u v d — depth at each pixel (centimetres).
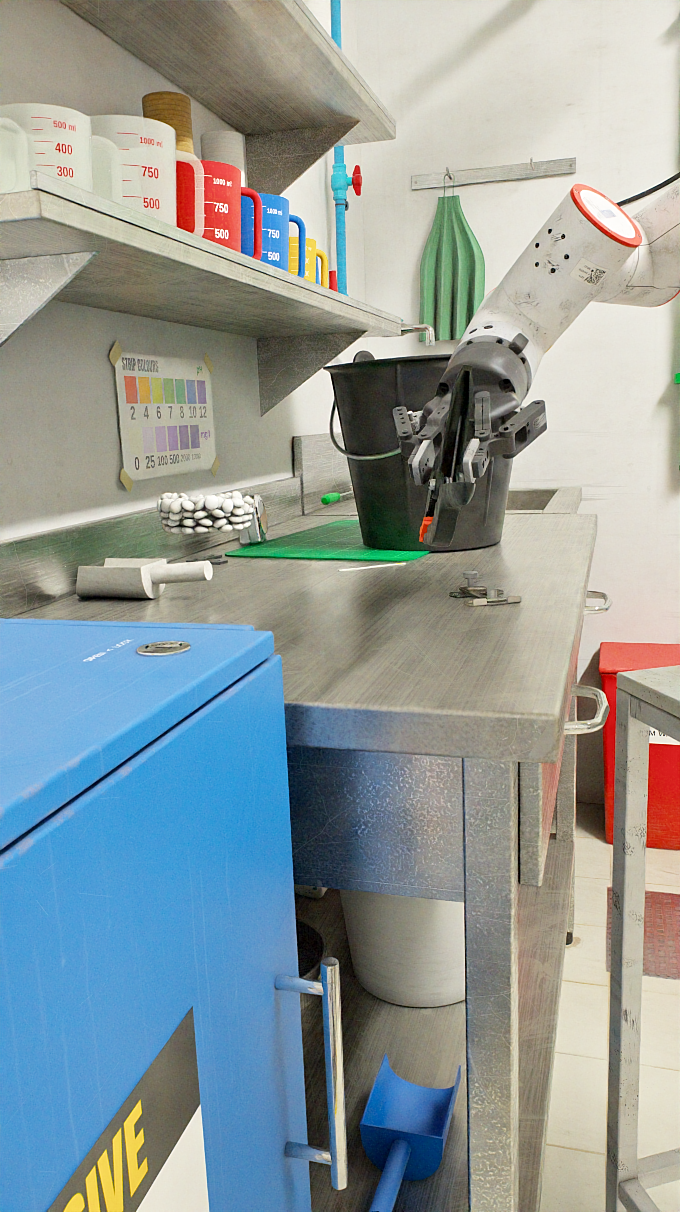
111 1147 41.8
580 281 83.3
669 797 220.9
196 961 50.2
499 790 64.8
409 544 132.3
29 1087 35.8
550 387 233.7
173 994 47.6
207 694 50.9
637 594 238.1
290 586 110.3
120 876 42.2
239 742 55.4
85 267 86.4
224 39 120.6
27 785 36.0
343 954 146.5
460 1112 112.5
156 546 129.3
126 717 43.9
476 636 82.2
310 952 147.0
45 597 104.3
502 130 224.7
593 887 208.3
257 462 171.5
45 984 36.7
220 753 52.7
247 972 57.3
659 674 93.6
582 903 201.8
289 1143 64.9
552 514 174.3
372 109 151.2
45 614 99.5
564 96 219.5
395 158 232.8
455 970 131.2
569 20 216.0
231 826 54.5
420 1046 124.5
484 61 222.7
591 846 227.8
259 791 58.7
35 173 64.9
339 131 157.2
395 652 77.8
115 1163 42.1
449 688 67.1
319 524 173.1
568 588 102.4
